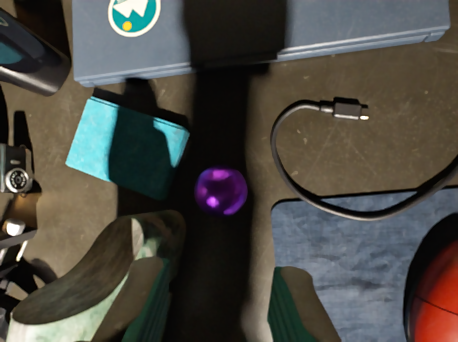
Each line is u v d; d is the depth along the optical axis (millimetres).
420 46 231
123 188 274
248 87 256
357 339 227
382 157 233
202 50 243
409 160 229
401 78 233
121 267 166
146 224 189
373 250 228
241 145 255
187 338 256
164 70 257
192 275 257
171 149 252
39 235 289
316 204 233
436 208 221
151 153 255
